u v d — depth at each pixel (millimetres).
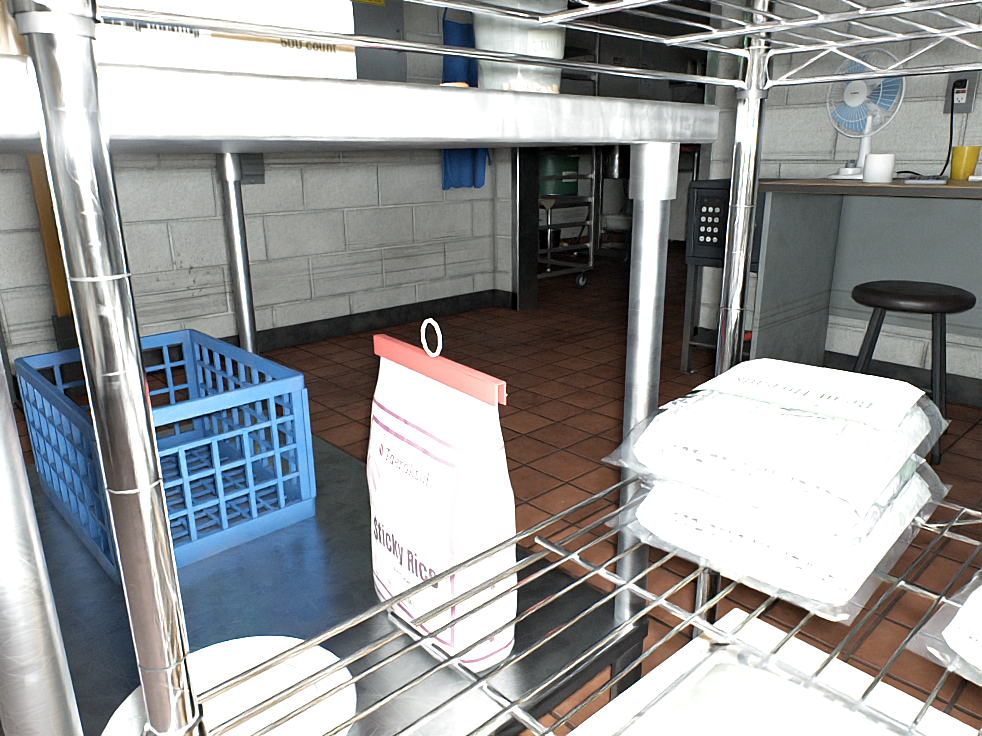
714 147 2943
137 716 779
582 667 875
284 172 3109
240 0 446
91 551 1133
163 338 1466
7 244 2474
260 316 3169
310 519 1236
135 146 617
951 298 1910
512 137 578
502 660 887
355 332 3524
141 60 411
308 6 480
